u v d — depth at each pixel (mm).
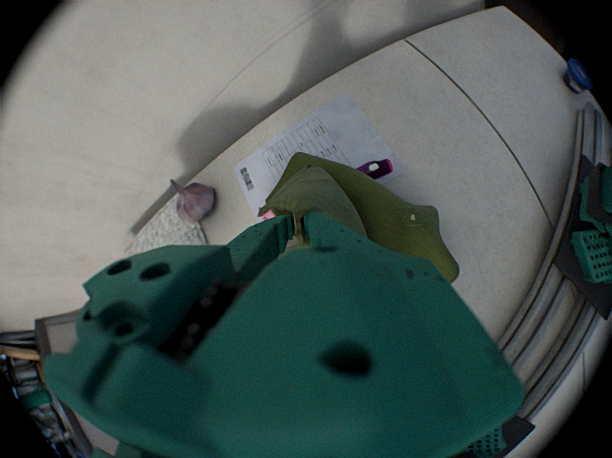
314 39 223
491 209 180
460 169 194
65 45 83
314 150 253
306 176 180
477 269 181
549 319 120
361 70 240
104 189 267
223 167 299
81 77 121
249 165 283
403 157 217
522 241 163
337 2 178
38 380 470
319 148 251
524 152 165
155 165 294
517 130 168
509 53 164
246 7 153
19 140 109
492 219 179
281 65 246
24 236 202
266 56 224
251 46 202
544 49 136
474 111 189
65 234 277
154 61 160
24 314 354
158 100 206
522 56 156
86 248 350
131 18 106
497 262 173
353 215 150
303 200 105
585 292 99
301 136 261
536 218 157
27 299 320
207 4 133
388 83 227
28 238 212
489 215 180
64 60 93
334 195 140
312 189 132
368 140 232
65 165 186
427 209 164
